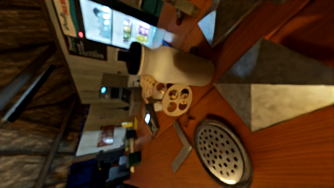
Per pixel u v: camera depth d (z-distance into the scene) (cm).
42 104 288.8
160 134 44.1
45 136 275.6
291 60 11.0
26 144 237.8
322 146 9.7
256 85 12.6
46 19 187.8
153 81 53.0
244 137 15.5
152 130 46.0
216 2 19.9
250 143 14.8
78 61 254.0
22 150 228.2
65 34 148.3
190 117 24.9
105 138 328.9
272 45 12.6
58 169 282.4
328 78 9.0
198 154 20.5
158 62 15.7
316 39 10.4
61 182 271.8
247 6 15.5
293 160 11.2
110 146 323.4
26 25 186.6
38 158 249.1
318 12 10.4
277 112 11.6
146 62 14.7
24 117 247.0
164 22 49.7
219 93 19.9
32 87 155.1
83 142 303.4
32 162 237.4
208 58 23.1
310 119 10.4
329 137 9.4
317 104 9.5
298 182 10.7
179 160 29.0
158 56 15.7
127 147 123.1
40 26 205.1
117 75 307.3
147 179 54.2
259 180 13.6
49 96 294.7
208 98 22.2
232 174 14.5
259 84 12.4
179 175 29.4
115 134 352.6
